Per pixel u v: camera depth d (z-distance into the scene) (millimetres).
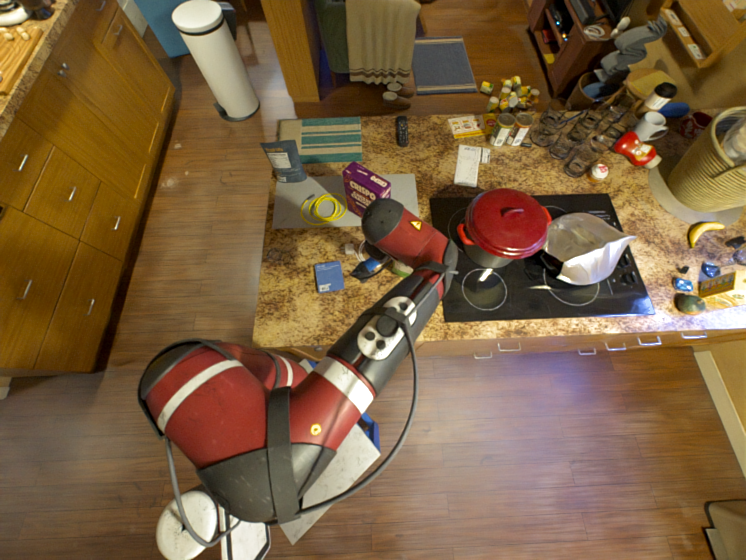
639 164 1159
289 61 2274
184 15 1902
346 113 2552
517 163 1185
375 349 349
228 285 1975
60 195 1538
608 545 1477
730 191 954
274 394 318
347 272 1010
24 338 1355
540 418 1687
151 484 1565
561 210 1098
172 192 2247
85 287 1655
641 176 1163
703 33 1632
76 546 1468
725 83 1615
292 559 1454
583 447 1634
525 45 2895
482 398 1724
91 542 1474
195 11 1915
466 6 3127
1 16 1472
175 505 386
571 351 1824
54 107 1528
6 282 1295
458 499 1545
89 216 1694
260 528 520
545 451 1627
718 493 1557
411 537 1487
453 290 982
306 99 2579
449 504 1537
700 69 1733
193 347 327
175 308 1916
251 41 2905
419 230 474
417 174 1163
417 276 428
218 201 2218
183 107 2574
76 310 1600
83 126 1683
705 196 1023
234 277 1996
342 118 1266
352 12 2093
